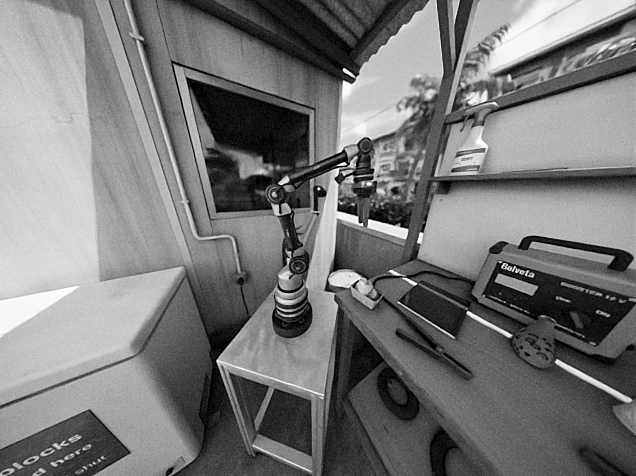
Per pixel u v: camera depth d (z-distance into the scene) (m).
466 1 0.544
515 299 0.449
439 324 0.442
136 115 0.671
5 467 0.369
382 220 1.741
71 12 0.535
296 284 0.531
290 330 0.534
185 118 0.760
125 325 0.481
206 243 0.959
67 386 0.386
